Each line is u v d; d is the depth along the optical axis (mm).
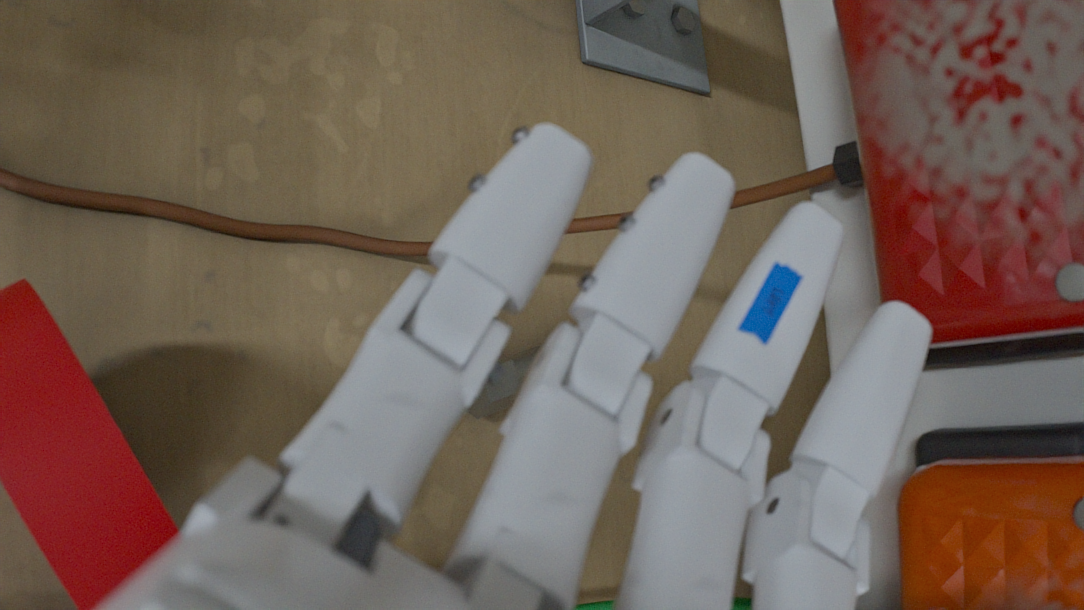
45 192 167
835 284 184
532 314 259
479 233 94
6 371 101
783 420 337
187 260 192
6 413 97
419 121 241
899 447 170
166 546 105
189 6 198
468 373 88
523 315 257
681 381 299
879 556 173
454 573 76
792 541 97
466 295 94
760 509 110
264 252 206
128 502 102
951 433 150
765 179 351
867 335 114
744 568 104
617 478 273
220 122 201
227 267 199
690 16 321
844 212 182
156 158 190
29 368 102
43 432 98
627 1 270
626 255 104
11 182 162
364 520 69
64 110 175
